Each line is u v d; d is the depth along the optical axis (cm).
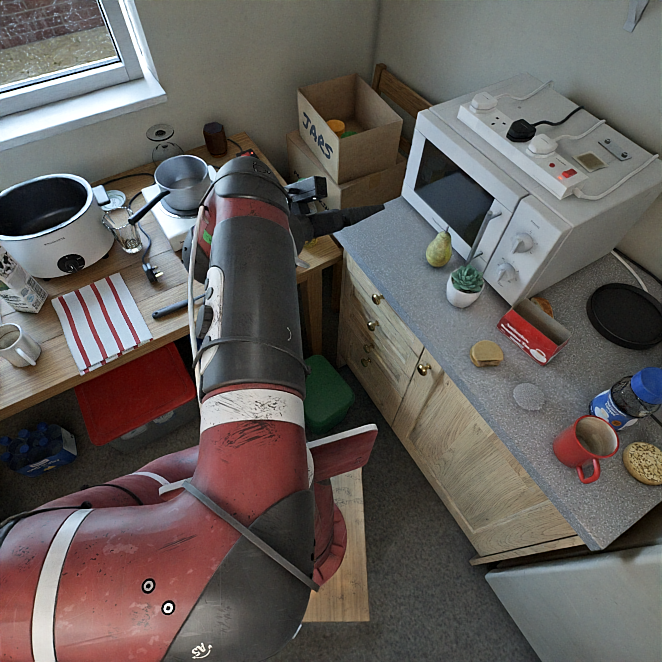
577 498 83.6
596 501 83.4
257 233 42.2
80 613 25.9
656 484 84.0
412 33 155.4
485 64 134.8
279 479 31.5
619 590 86.7
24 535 29.0
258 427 32.8
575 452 81.4
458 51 141.5
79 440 180.2
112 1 126.2
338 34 164.2
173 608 26.5
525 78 111.4
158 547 28.1
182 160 136.8
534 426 91.1
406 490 171.3
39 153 141.2
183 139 163.3
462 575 156.2
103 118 136.8
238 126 171.2
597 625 99.9
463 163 98.0
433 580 155.3
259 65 157.3
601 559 89.7
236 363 35.0
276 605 27.7
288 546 29.5
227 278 39.5
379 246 116.8
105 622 26.0
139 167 156.7
